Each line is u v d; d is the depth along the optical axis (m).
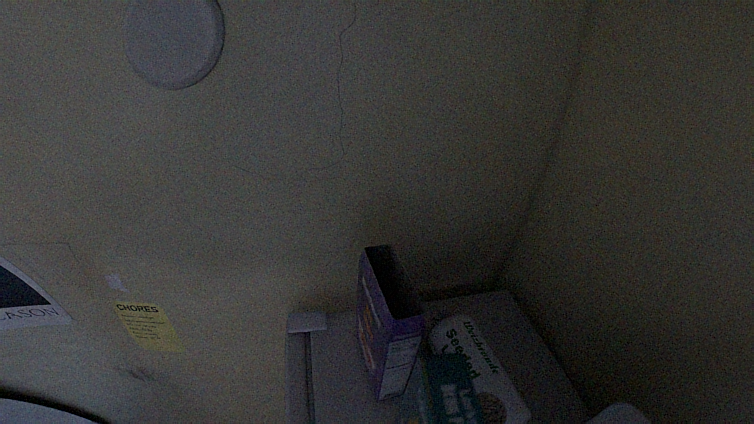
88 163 0.441
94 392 0.873
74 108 0.378
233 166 0.551
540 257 0.792
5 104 0.346
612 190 0.551
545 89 0.624
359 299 0.589
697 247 0.348
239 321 0.801
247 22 0.415
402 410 0.428
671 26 0.344
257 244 0.669
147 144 0.472
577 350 0.638
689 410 0.328
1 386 0.722
